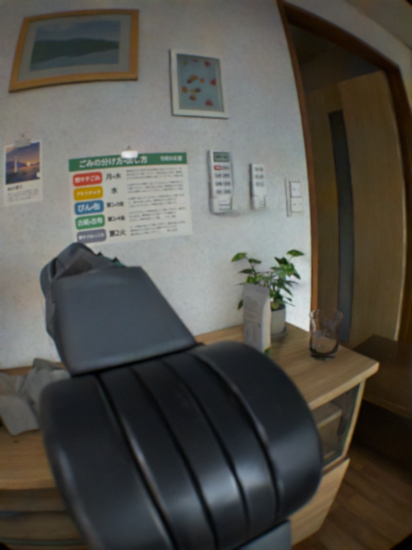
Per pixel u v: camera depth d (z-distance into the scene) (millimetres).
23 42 516
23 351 677
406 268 1507
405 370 1183
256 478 79
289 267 737
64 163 660
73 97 634
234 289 900
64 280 172
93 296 162
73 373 116
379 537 625
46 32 540
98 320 144
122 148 712
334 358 636
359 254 1798
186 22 705
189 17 704
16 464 329
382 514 749
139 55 677
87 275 179
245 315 620
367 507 828
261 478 80
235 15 760
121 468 71
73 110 642
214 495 73
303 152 937
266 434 88
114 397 93
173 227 794
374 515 764
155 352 131
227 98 783
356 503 878
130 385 99
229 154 806
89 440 75
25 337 677
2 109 559
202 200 820
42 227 663
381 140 1456
